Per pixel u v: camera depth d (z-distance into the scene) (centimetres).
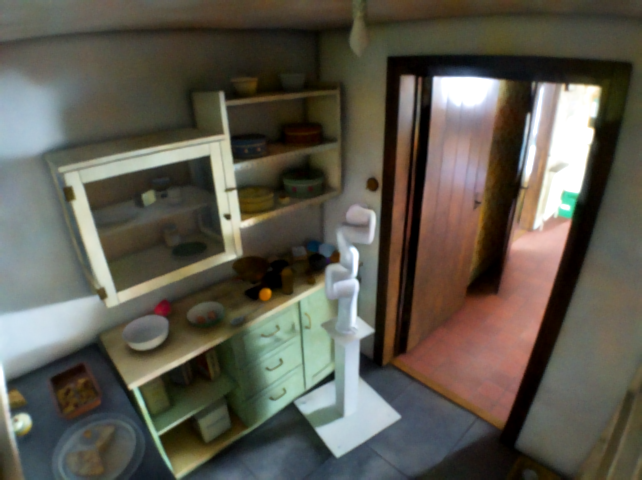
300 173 221.3
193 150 142.1
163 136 153.8
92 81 141.9
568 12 117.3
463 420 223.2
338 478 194.2
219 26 161.4
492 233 365.7
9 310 145.9
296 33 199.5
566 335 161.0
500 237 386.9
